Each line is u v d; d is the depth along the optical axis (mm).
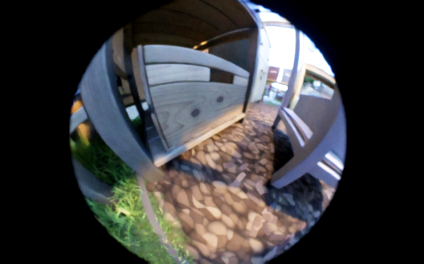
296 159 87
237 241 64
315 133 56
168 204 123
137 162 105
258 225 82
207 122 207
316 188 86
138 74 331
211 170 201
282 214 84
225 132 344
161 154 155
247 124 421
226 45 360
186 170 198
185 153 247
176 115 134
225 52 402
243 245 55
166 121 125
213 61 120
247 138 316
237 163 218
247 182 168
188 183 169
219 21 121
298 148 93
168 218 99
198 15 89
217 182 173
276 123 357
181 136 166
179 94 117
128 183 130
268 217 89
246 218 100
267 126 417
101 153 177
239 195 144
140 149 103
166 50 63
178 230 82
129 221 63
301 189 112
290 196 110
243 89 258
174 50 70
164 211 109
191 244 62
